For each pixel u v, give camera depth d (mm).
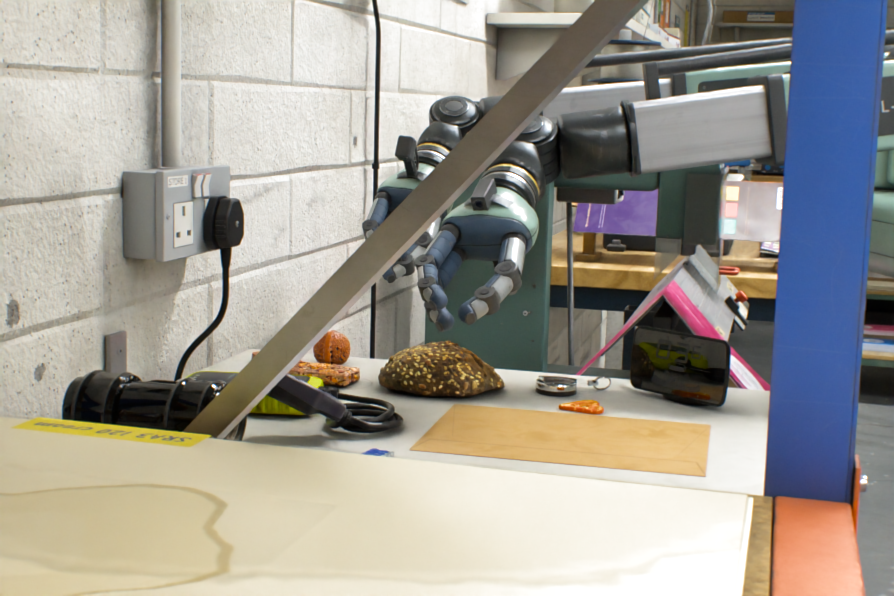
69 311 1103
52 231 1071
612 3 602
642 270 2477
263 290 1518
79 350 1125
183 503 522
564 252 2756
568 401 1166
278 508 518
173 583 434
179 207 1196
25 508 510
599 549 480
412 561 462
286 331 667
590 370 2018
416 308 2169
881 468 4305
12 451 591
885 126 1205
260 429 1036
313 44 1626
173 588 430
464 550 475
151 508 514
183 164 1295
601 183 1922
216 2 1347
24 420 650
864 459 4414
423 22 2101
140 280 1223
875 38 560
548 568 459
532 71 616
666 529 506
